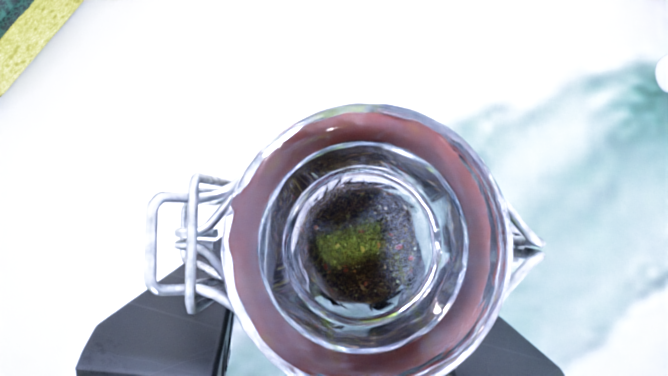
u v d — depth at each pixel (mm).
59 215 184
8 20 157
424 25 198
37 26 172
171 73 189
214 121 189
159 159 187
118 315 120
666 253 203
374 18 196
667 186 204
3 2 155
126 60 187
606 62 203
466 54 199
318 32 194
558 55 202
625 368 200
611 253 201
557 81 201
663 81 163
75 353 183
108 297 184
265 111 191
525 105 200
